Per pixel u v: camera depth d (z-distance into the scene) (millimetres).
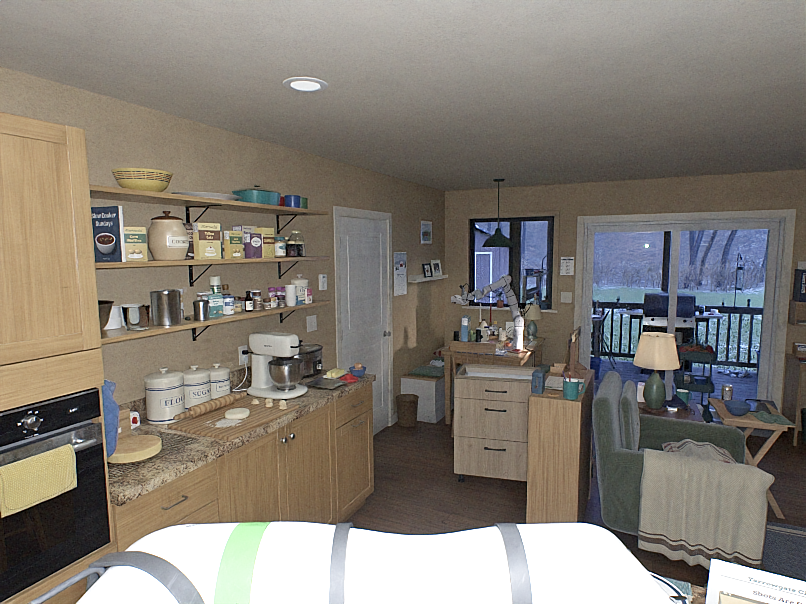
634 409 2952
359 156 3751
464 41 1683
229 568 474
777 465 4011
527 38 1662
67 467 1494
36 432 1482
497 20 1530
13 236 1413
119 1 1400
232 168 2953
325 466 2878
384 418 4860
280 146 3327
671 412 3547
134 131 2384
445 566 486
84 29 1575
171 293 2308
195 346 2763
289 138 3130
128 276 2387
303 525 523
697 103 2429
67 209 1541
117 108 2304
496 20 1529
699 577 2657
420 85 2132
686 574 2682
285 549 487
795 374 4438
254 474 2345
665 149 3563
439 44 1706
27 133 1428
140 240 2186
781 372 4765
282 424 2464
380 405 4797
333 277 3958
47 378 1503
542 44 1712
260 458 2378
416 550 501
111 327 2216
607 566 439
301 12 1470
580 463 2839
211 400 2516
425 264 5558
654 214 5087
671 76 2042
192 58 1817
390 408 4934
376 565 484
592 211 5349
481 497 3523
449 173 4627
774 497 3500
